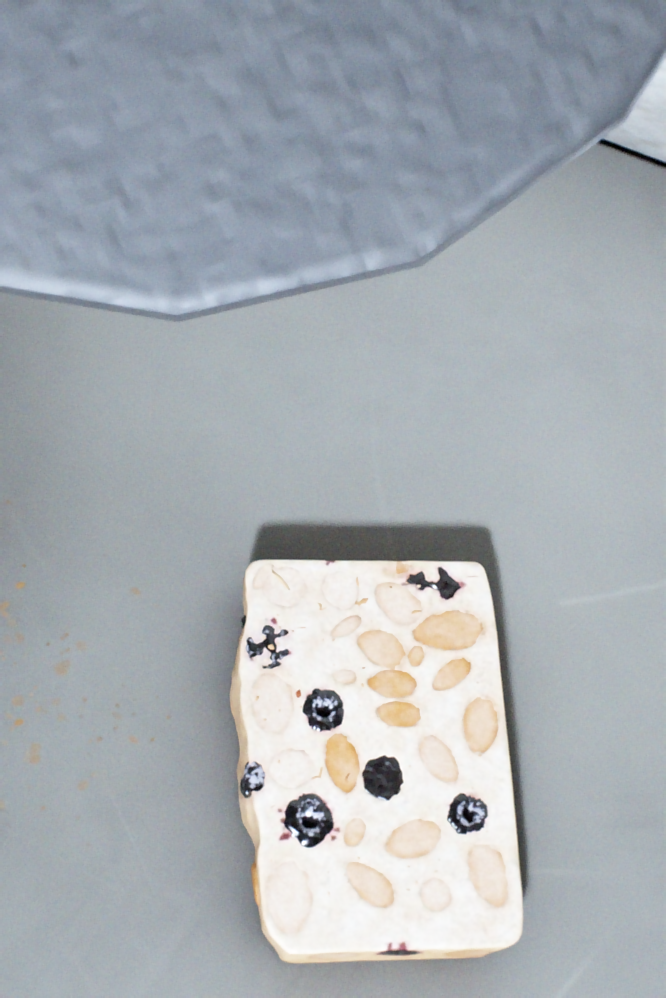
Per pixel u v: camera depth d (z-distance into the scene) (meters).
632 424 0.654
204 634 0.603
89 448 0.612
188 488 0.615
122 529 0.607
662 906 0.609
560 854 0.607
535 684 0.621
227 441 0.623
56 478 0.607
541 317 0.658
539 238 0.666
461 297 0.654
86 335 0.623
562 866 0.606
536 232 0.667
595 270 0.667
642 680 0.629
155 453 0.616
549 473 0.643
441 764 0.591
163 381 0.624
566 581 0.633
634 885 0.609
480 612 0.607
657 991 0.601
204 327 0.632
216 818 0.588
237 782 0.593
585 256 0.668
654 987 0.601
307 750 0.584
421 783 0.588
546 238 0.667
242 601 0.609
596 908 0.605
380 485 0.629
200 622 0.604
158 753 0.590
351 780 0.584
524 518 0.636
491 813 0.590
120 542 0.606
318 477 0.625
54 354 0.619
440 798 0.588
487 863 0.586
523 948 0.596
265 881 0.570
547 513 0.638
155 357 0.625
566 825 0.610
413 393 0.641
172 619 0.603
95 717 0.589
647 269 0.672
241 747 0.587
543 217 0.669
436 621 0.604
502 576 0.629
